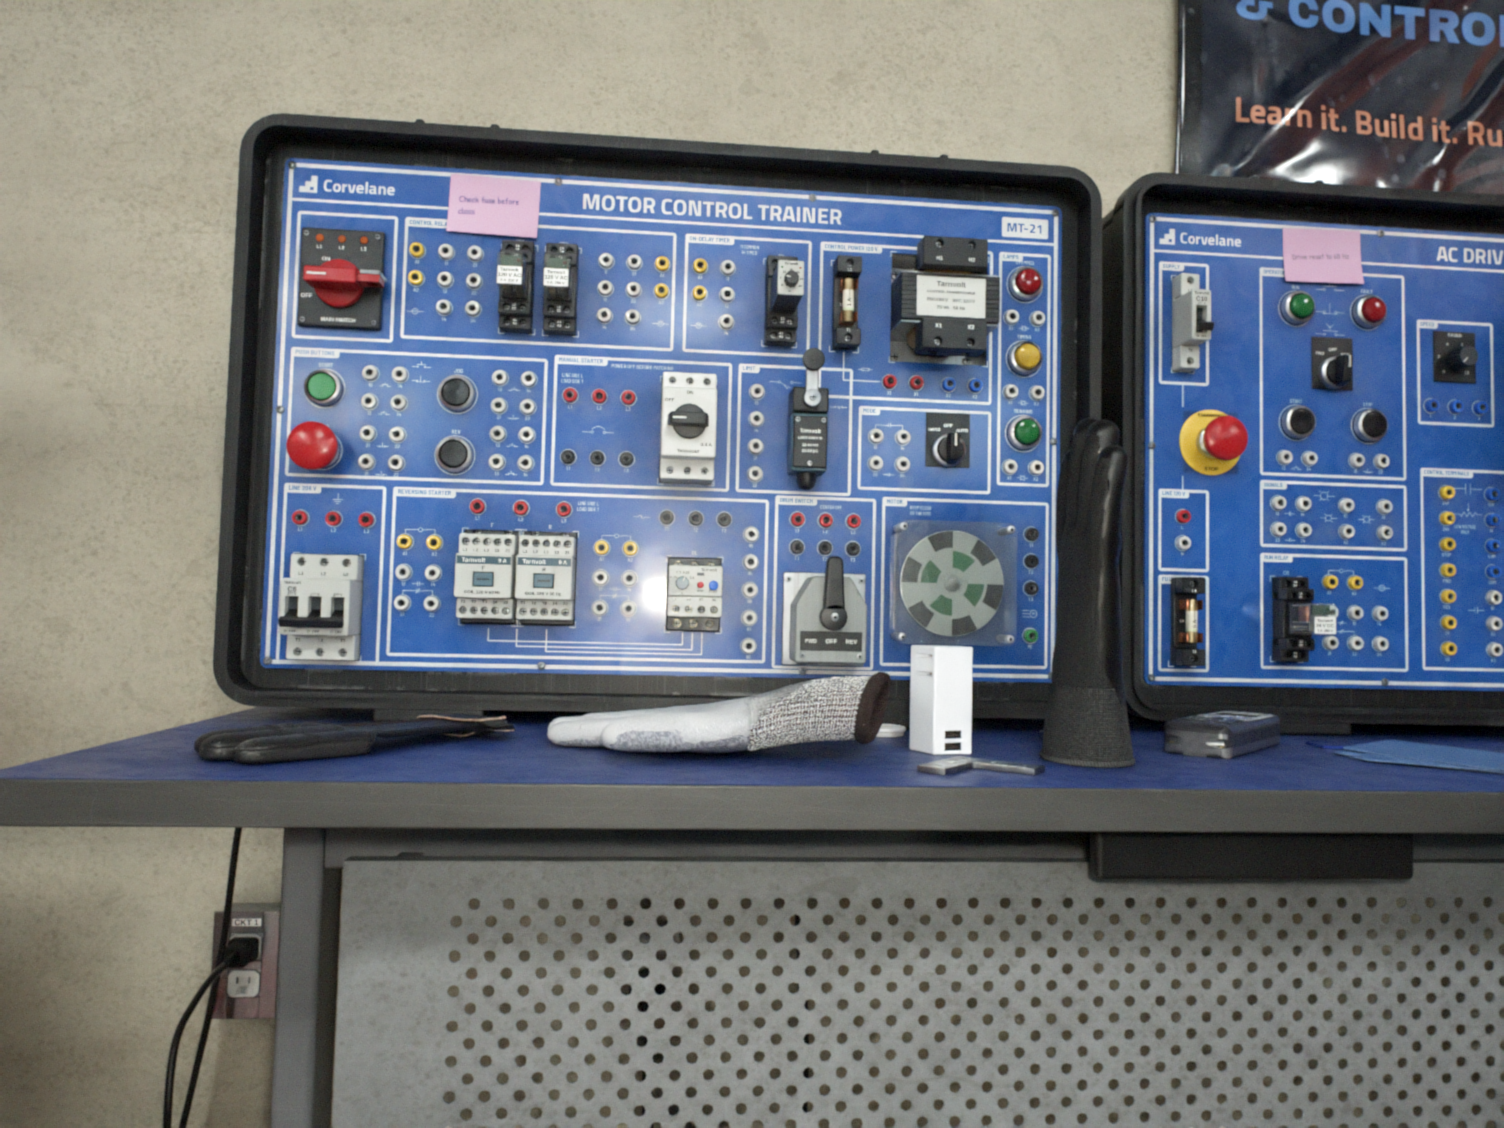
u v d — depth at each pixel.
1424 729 0.991
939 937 1.232
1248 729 0.765
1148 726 0.954
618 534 0.872
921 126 1.282
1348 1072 0.737
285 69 1.212
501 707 0.838
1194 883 0.734
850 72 1.277
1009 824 0.586
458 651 0.855
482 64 1.234
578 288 0.880
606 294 0.880
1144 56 1.315
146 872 1.151
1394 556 0.938
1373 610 0.933
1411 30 1.352
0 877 1.137
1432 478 0.945
